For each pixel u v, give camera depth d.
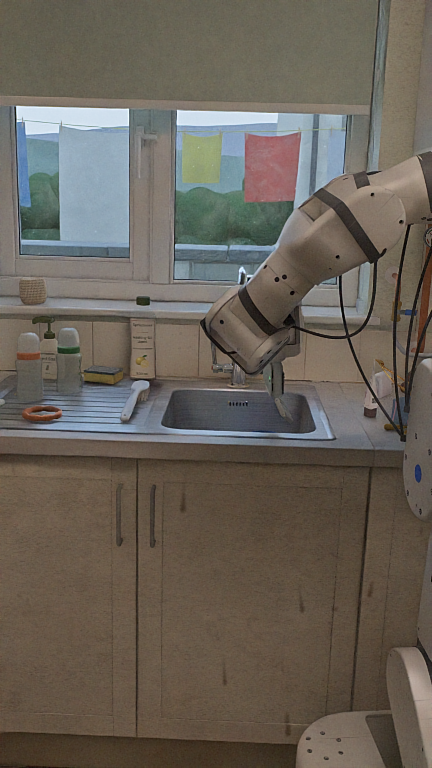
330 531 1.621
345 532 1.618
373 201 1.079
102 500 1.620
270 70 1.994
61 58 2.003
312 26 1.963
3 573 1.669
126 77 2.009
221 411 2.007
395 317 1.229
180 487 1.607
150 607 1.675
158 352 2.118
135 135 2.116
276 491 1.603
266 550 1.636
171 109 2.017
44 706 1.749
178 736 1.754
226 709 1.736
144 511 1.620
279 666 1.705
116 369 2.054
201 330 2.099
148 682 1.722
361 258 1.116
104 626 1.693
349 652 1.687
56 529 1.639
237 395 1.999
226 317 1.228
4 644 1.712
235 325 1.224
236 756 1.838
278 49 1.980
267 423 2.009
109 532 1.637
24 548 1.653
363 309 2.134
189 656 1.705
